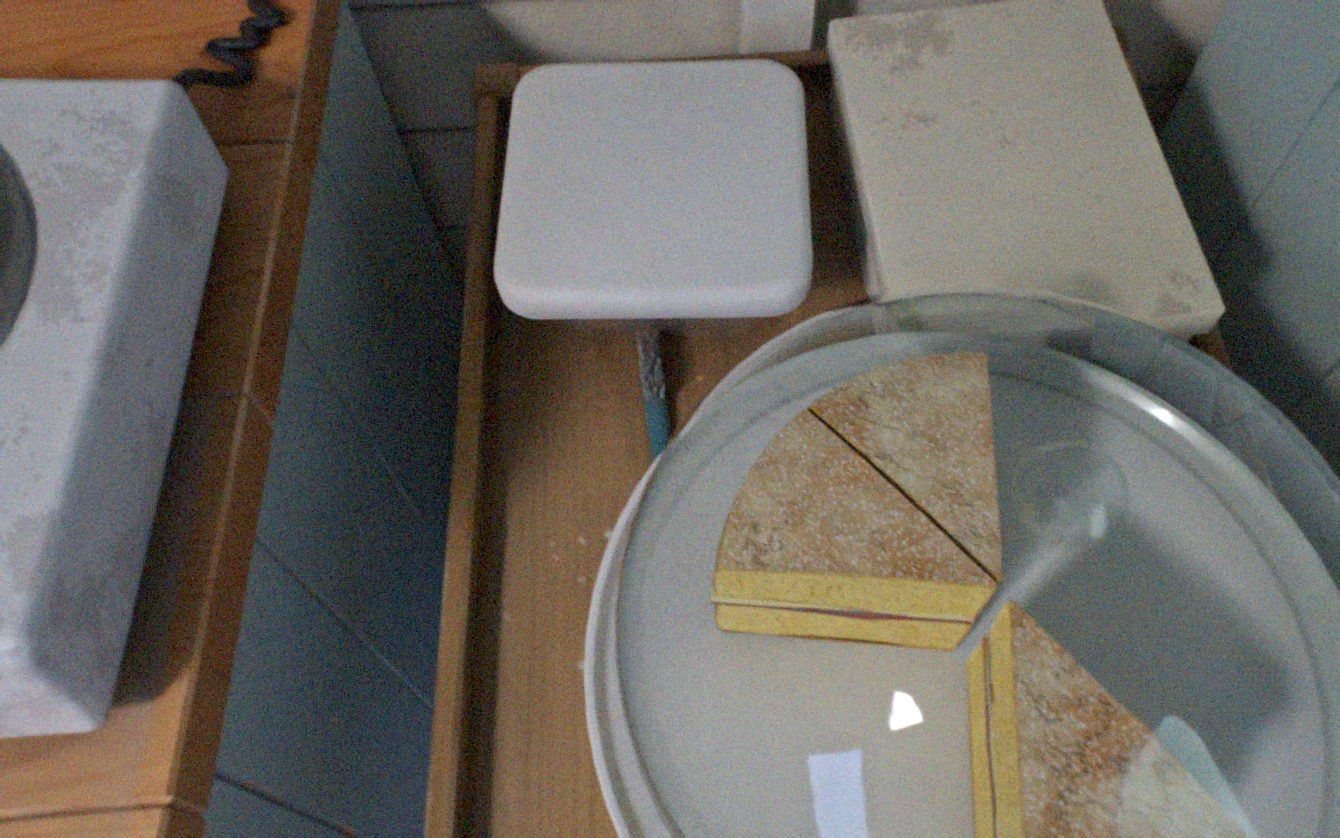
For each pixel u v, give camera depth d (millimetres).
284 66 545
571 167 555
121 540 385
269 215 499
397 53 730
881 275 535
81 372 375
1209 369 490
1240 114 653
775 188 543
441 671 484
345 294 600
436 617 762
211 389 455
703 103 573
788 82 578
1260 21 628
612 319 581
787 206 537
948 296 518
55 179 416
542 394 575
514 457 557
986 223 539
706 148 558
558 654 506
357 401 610
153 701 392
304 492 523
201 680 401
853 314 592
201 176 462
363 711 595
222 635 420
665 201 542
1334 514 579
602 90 580
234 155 518
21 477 356
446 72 746
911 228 539
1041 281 520
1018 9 610
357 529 599
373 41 721
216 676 413
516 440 562
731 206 539
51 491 353
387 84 754
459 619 496
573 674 501
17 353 379
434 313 801
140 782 378
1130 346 537
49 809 377
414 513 724
